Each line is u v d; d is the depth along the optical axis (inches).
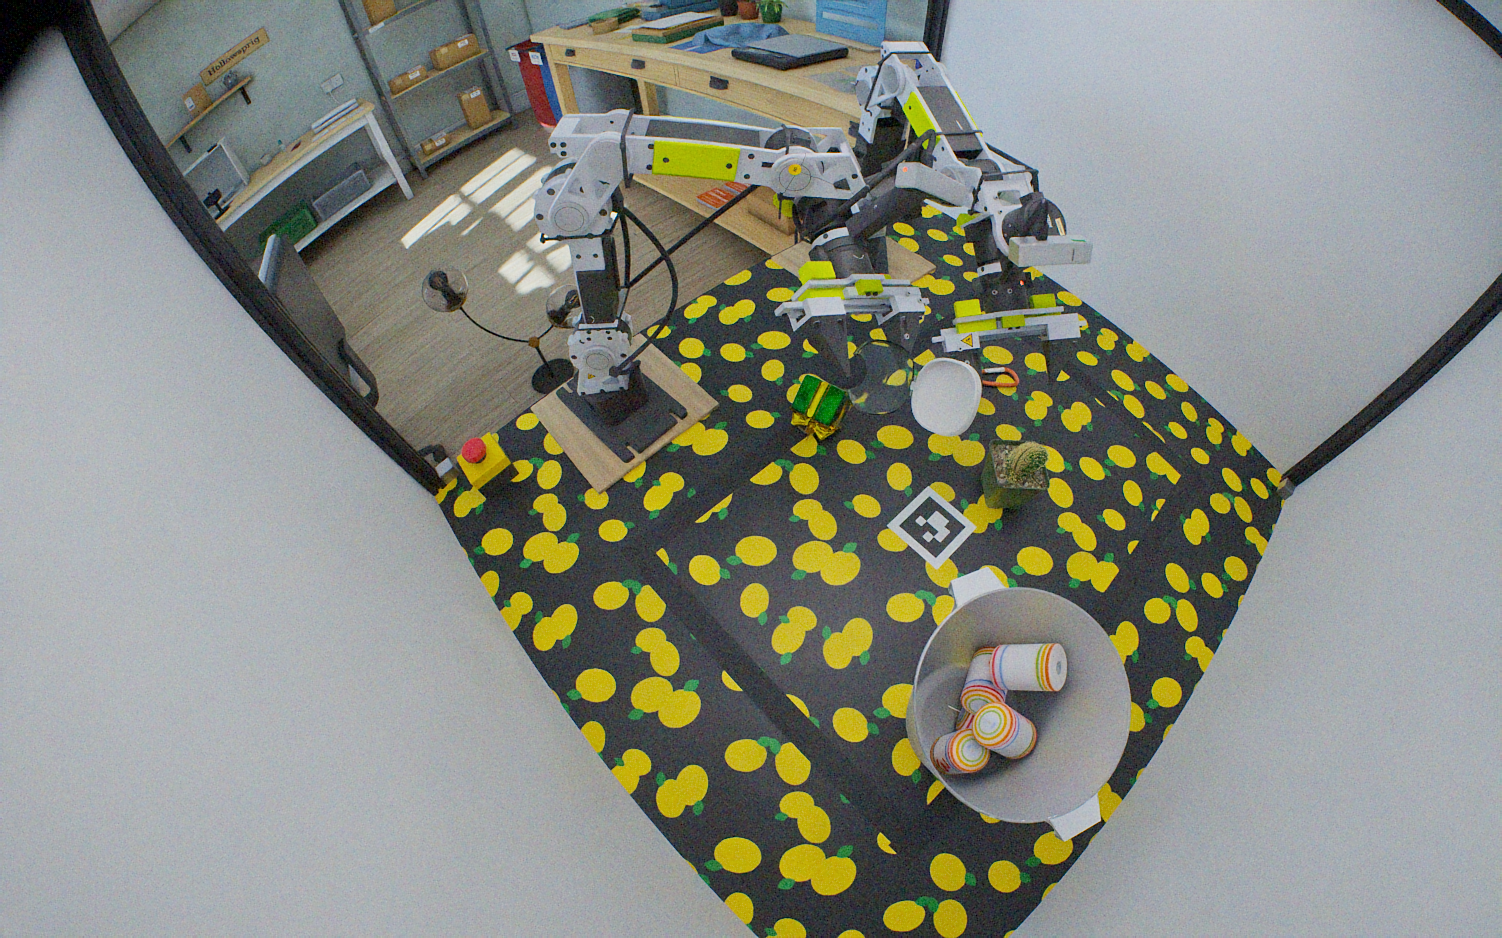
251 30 37.68
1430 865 5.58
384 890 6.37
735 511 29.62
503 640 24.16
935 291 37.05
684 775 24.20
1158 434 32.47
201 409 8.36
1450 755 6.95
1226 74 16.55
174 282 8.02
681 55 47.60
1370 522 17.93
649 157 16.42
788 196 18.87
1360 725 11.58
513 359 72.17
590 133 16.59
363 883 6.04
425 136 101.20
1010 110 29.49
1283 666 18.76
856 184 18.25
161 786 3.29
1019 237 18.19
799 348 34.39
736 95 50.13
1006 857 22.64
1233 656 24.09
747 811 23.60
